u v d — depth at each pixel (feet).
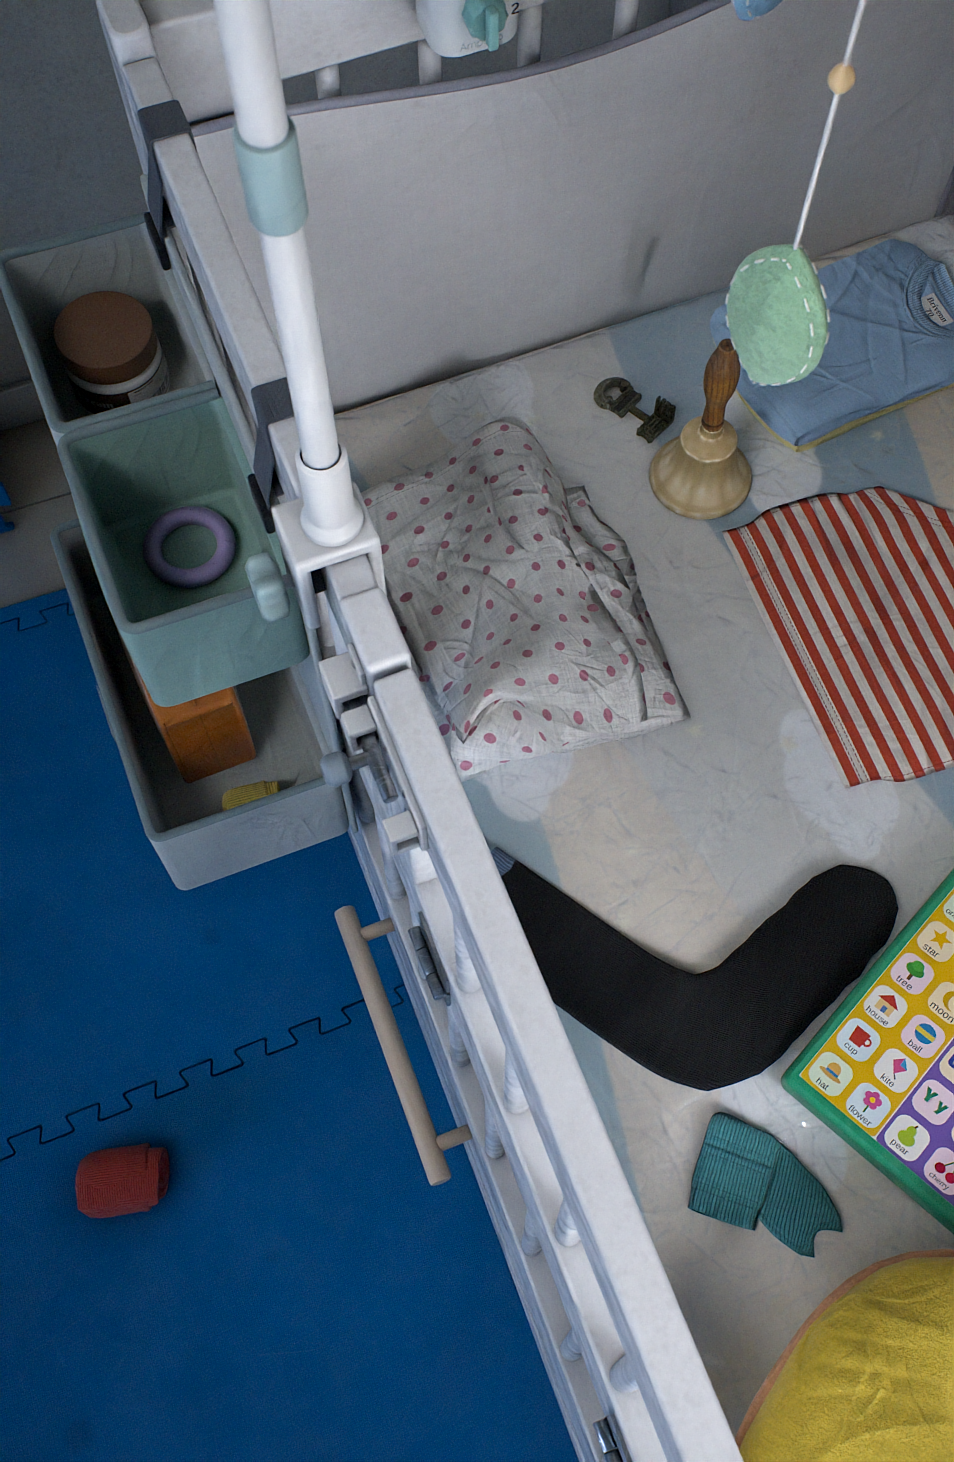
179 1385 4.780
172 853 3.756
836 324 4.029
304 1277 4.905
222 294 2.734
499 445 3.843
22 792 5.641
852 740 3.629
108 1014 5.277
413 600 3.779
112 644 4.314
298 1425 4.728
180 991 5.309
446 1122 5.106
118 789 5.642
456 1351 4.809
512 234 3.807
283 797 3.712
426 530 3.836
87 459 3.082
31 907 5.448
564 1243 2.675
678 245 4.095
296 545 2.466
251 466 2.957
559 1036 2.148
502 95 3.426
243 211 3.433
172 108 2.914
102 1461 4.698
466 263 3.839
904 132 4.066
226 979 5.325
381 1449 4.698
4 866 5.516
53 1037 5.246
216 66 3.136
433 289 3.878
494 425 3.887
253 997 5.296
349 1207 4.994
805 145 3.954
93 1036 5.245
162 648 2.908
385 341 3.977
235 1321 4.854
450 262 3.815
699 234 4.090
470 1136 4.064
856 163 4.097
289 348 2.062
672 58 3.524
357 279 3.744
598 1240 2.034
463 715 3.503
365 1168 5.045
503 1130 2.899
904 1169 3.148
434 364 4.142
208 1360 4.808
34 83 5.097
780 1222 3.164
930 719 3.653
